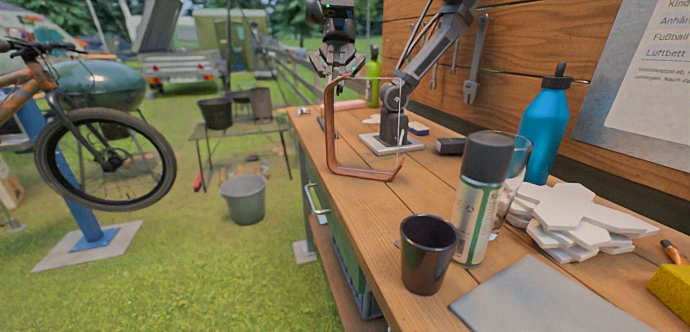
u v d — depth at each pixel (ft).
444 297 1.044
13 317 3.866
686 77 1.231
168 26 21.411
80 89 5.559
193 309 3.924
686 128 1.252
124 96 6.185
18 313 3.923
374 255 1.253
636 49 1.375
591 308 0.978
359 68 1.950
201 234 5.451
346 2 1.696
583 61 1.599
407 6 3.257
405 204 1.649
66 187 3.877
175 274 4.518
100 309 3.952
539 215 1.225
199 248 5.082
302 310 3.896
